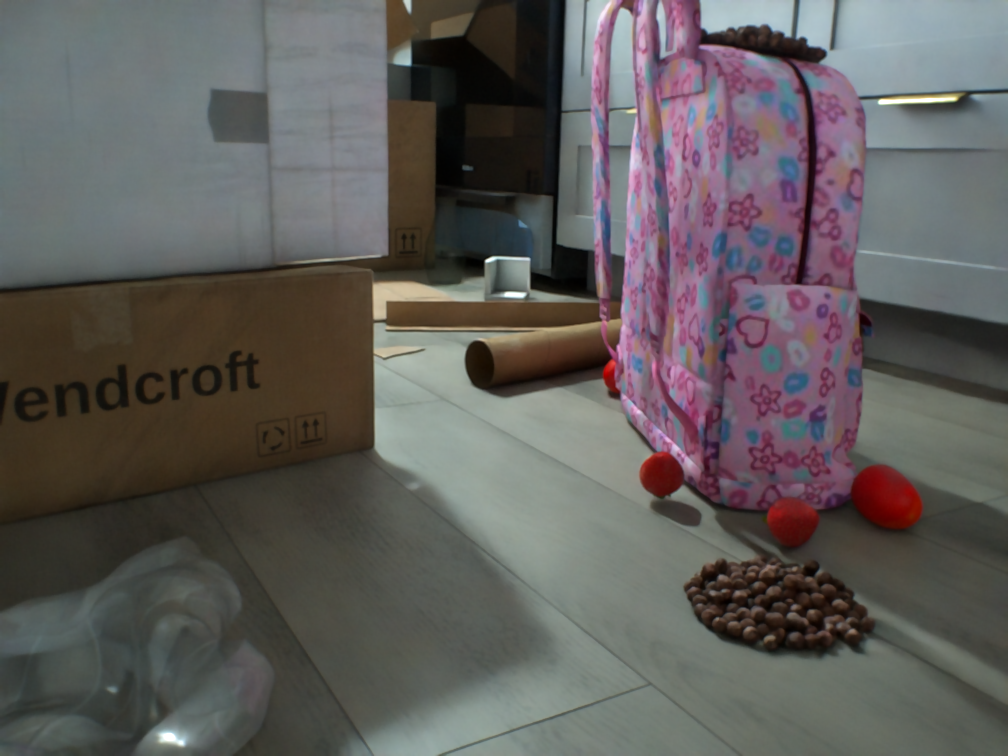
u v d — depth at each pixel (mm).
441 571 714
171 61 817
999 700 561
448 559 736
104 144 791
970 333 1371
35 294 757
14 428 769
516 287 2084
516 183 2215
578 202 2073
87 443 810
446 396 1227
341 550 747
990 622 657
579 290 2224
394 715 531
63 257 782
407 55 2780
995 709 552
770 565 716
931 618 660
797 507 759
